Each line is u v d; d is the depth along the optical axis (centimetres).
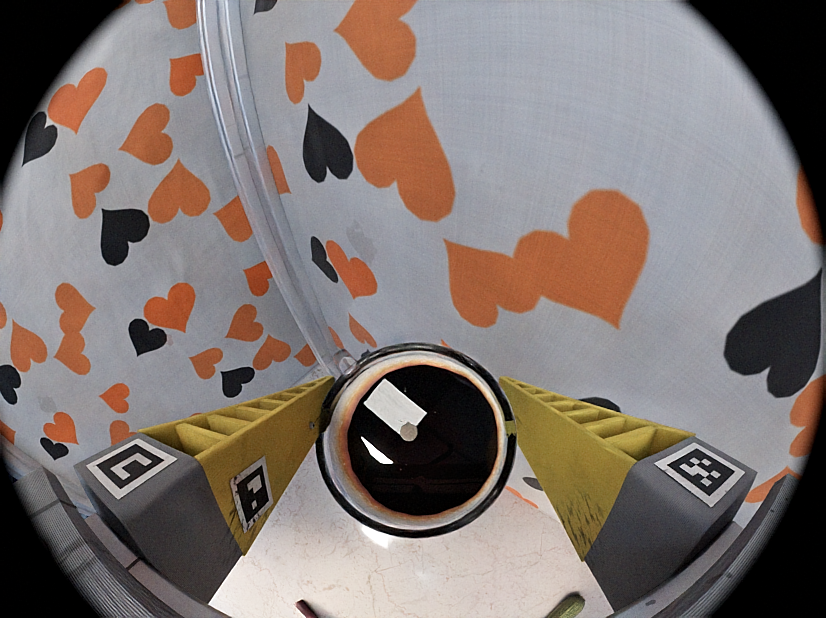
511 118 7.5
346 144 14.3
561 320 11.8
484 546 28.3
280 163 21.5
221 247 26.7
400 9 5.8
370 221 17.9
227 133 17.4
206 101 15.2
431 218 13.9
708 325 5.5
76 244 10.3
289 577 24.6
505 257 12.1
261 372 41.4
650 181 5.2
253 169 22.6
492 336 16.4
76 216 9.2
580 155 6.7
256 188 24.2
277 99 15.1
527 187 9.1
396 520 8.5
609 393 11.6
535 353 14.4
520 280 12.3
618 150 5.5
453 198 12.0
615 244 7.7
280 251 31.2
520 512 31.2
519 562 25.4
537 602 19.5
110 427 18.6
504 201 10.3
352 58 9.2
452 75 7.5
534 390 9.2
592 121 5.5
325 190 19.3
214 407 35.4
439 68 7.5
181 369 28.1
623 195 6.4
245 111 17.3
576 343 11.8
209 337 30.5
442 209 13.0
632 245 7.1
